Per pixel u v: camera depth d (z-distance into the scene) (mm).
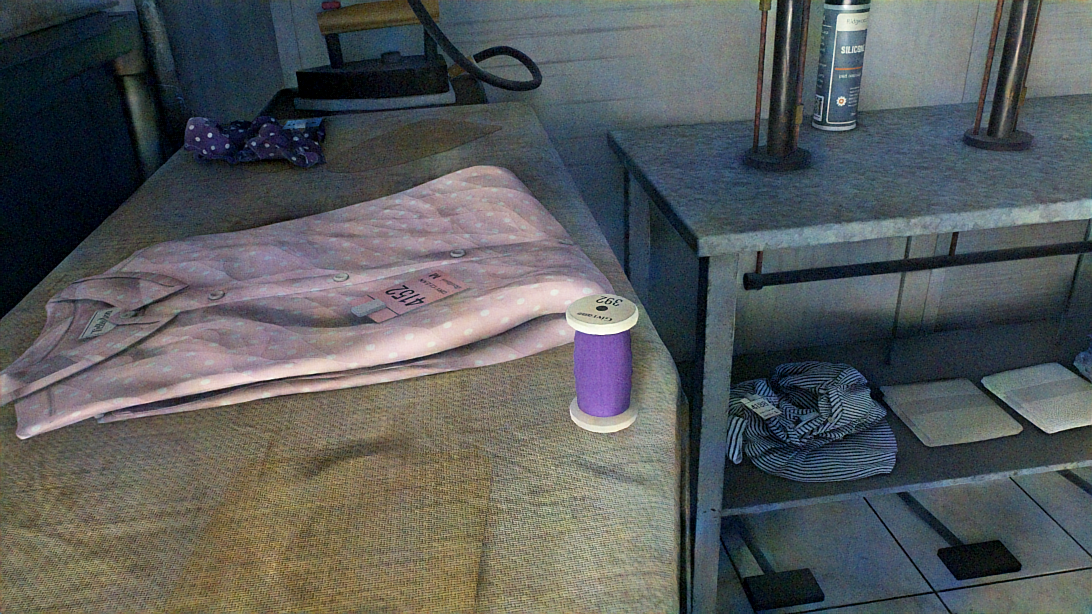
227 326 427
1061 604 1378
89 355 419
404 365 397
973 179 994
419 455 340
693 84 1400
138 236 605
